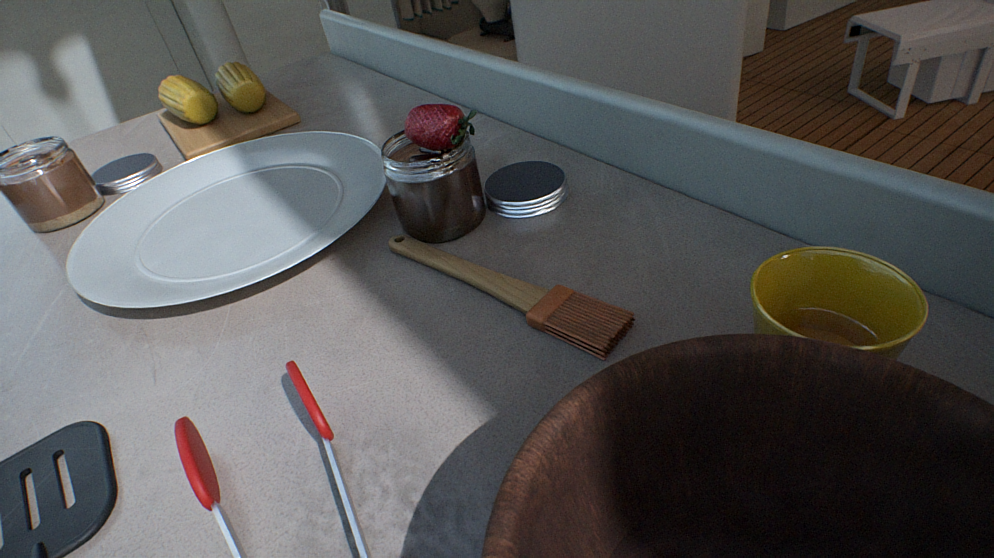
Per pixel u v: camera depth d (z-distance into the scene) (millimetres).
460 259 420
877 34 2373
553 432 213
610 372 229
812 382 228
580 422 221
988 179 1891
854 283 292
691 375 236
